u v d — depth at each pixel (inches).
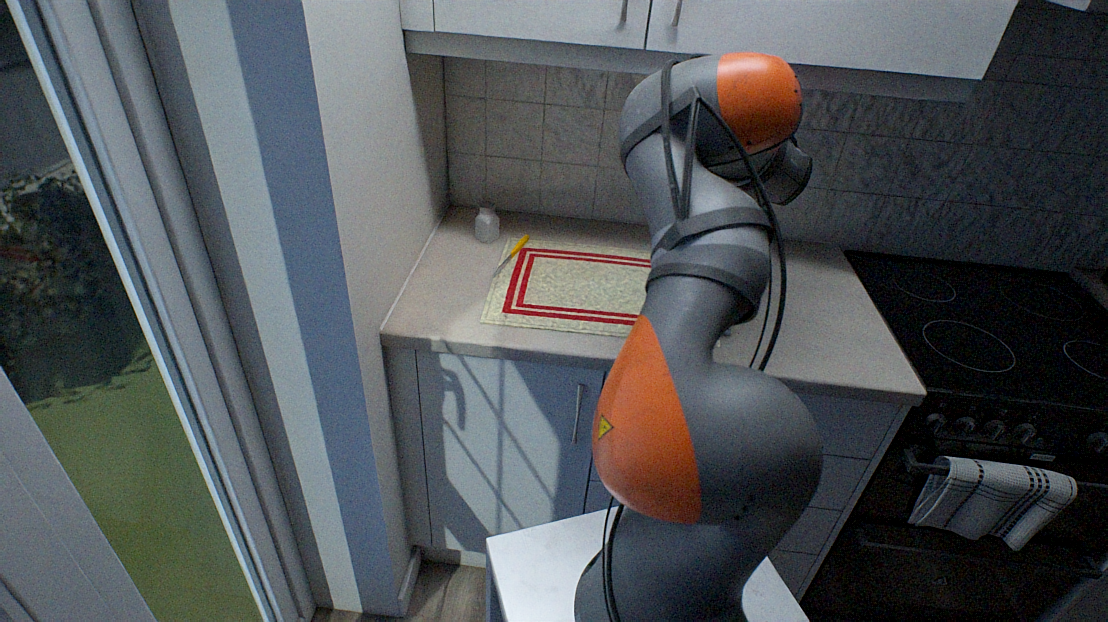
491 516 61.39
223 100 33.68
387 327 48.22
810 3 41.58
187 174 36.52
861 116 57.25
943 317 55.59
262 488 50.35
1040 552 57.01
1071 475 50.99
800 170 41.11
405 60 47.04
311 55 31.85
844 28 42.25
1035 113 55.60
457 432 54.69
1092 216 60.60
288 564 56.97
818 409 48.92
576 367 47.88
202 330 40.57
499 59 46.43
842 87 45.17
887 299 57.51
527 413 52.43
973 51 42.28
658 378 23.84
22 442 28.01
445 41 46.06
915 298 57.97
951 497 50.20
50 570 29.79
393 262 49.55
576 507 59.21
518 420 53.03
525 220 64.70
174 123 34.75
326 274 39.86
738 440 22.49
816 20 42.14
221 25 31.36
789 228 64.53
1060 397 47.38
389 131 45.16
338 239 38.20
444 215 64.46
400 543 61.95
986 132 56.98
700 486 22.60
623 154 30.67
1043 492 48.56
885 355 49.38
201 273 39.12
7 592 27.68
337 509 54.87
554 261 57.84
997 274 62.85
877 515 56.27
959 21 41.32
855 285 58.09
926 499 50.86
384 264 47.34
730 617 28.03
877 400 46.77
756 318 52.52
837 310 54.35
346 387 45.74
